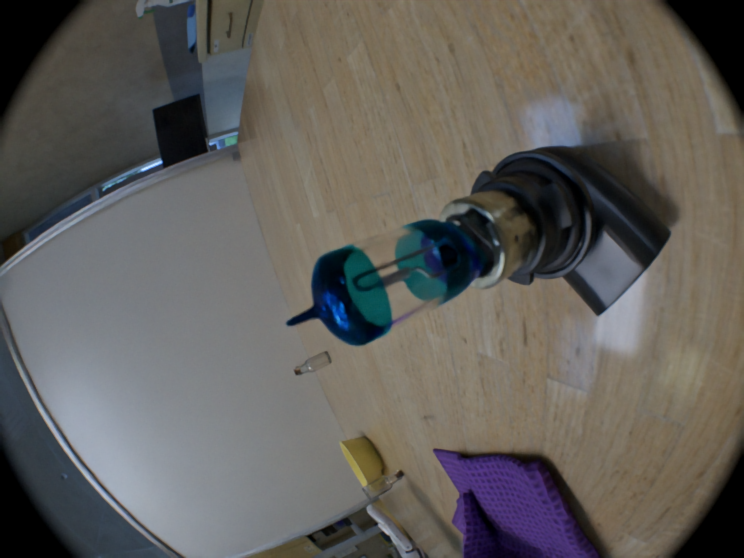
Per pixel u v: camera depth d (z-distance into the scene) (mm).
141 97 1142
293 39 169
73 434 444
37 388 384
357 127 150
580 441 87
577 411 87
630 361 63
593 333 74
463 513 158
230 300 672
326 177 214
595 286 52
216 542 666
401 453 335
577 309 78
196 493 641
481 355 132
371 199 168
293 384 768
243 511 716
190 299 624
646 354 57
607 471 74
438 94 93
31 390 360
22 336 362
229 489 693
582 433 86
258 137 379
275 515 770
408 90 105
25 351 366
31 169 858
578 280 57
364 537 2227
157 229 567
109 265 512
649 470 55
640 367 60
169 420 607
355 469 625
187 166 565
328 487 854
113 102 997
